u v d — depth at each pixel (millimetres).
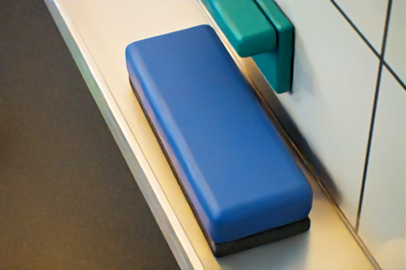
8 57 853
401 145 341
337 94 380
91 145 778
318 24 375
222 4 407
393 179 357
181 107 430
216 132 419
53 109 807
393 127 342
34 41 866
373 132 360
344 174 401
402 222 362
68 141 782
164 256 701
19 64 846
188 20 516
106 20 517
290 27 397
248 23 399
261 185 398
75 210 733
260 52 401
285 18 401
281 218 401
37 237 716
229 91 436
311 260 407
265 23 398
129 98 477
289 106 437
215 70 445
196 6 523
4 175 759
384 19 322
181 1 527
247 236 407
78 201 739
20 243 713
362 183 386
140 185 451
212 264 407
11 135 788
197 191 400
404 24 310
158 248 706
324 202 428
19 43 865
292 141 448
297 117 432
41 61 848
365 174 380
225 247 405
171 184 438
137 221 724
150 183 426
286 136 456
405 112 330
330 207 426
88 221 725
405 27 310
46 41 866
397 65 324
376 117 353
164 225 426
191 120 424
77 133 787
